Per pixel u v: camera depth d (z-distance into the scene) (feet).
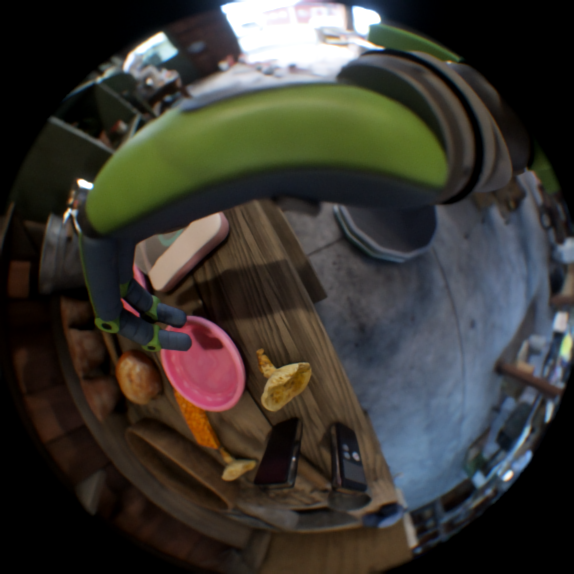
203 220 0.548
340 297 3.284
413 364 3.014
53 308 0.507
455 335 2.797
